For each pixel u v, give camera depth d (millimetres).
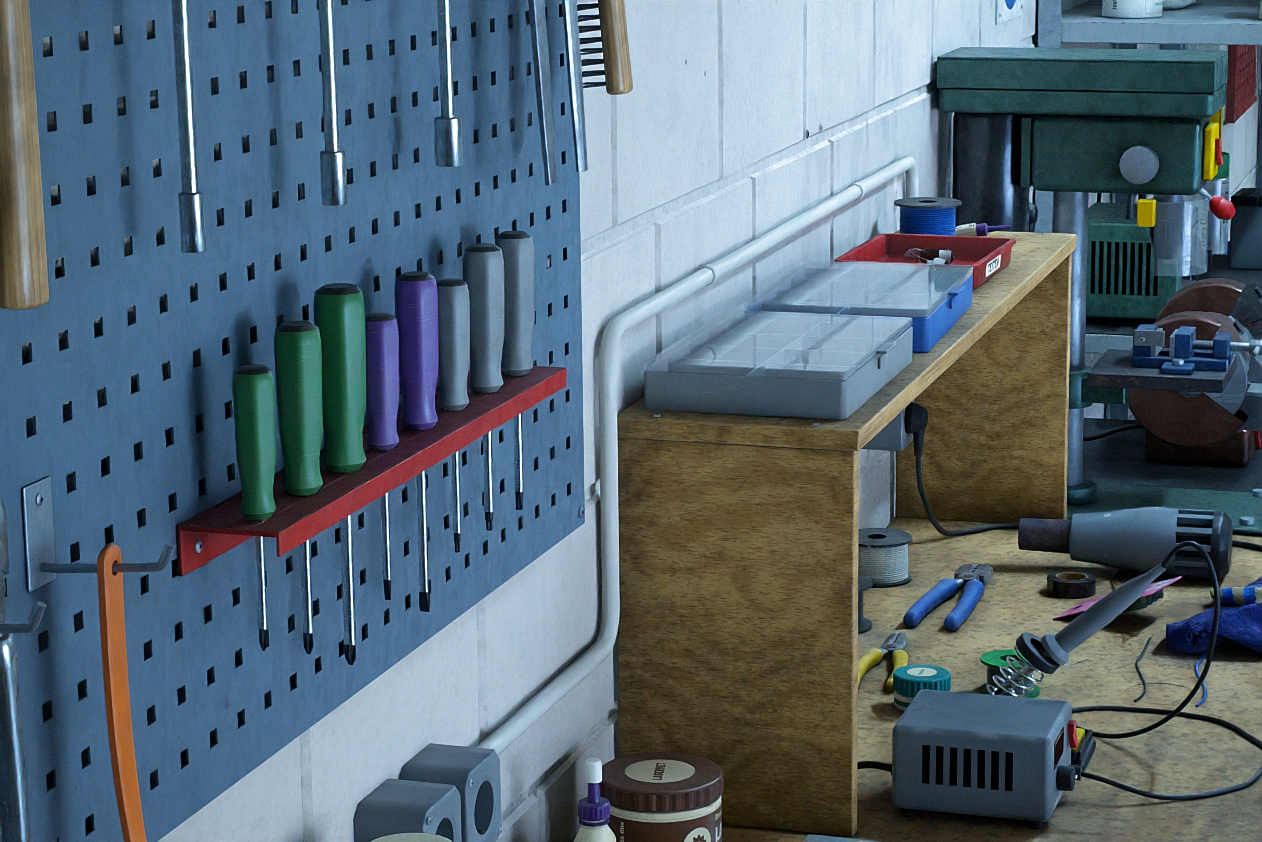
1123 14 4398
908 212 3349
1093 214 4548
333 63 1698
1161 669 2927
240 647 1716
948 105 3647
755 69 2844
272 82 1717
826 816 2464
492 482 2002
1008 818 2479
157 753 1618
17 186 1338
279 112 1729
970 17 3881
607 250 2424
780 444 2405
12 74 1328
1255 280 4906
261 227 1713
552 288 2225
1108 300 4484
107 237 1530
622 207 2458
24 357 1496
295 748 1856
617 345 2404
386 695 2001
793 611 2436
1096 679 2897
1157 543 3237
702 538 2447
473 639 2162
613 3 2143
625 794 2292
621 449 2454
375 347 1791
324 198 1712
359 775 1962
